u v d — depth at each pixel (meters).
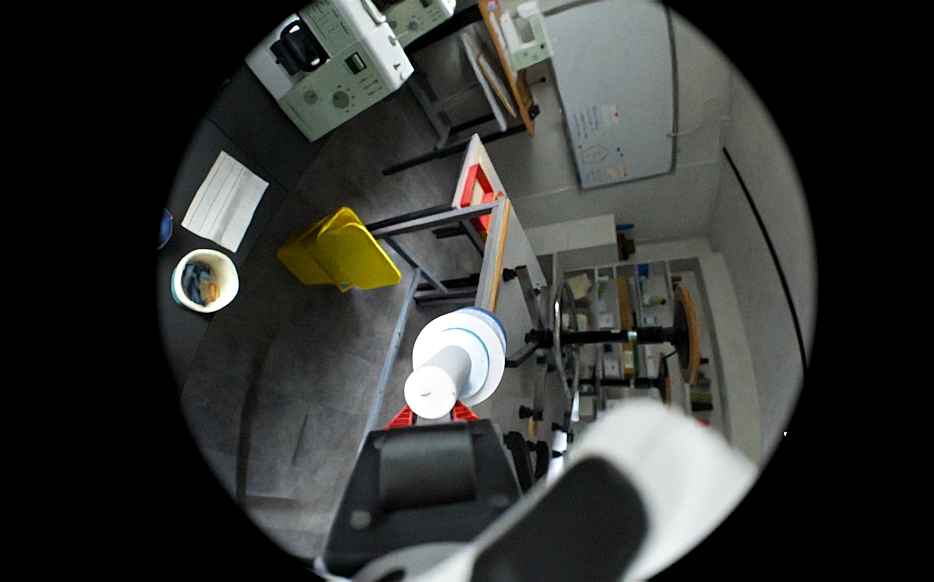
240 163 0.532
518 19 1.934
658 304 3.329
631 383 1.584
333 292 1.535
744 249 2.392
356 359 1.628
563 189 3.263
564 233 3.591
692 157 2.635
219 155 0.491
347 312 1.606
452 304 2.085
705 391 2.671
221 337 1.020
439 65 2.311
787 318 1.702
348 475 1.469
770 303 1.970
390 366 1.459
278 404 1.198
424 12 0.832
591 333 1.074
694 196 3.001
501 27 1.787
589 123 2.534
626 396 2.743
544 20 1.778
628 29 1.825
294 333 1.312
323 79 0.555
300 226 1.386
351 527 0.080
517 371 1.155
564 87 2.299
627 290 3.340
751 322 2.362
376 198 1.887
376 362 1.761
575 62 2.113
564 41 1.994
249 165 0.551
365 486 0.100
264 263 1.211
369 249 1.034
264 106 0.577
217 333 1.007
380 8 0.803
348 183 1.683
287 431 1.214
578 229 3.532
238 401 1.045
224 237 0.502
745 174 2.137
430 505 0.090
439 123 2.488
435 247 2.459
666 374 0.822
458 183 1.463
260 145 0.572
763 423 2.048
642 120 2.410
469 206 1.370
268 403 1.158
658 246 3.724
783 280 1.706
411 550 0.068
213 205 0.483
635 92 2.218
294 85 0.567
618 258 3.504
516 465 0.876
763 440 1.997
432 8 0.825
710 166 2.653
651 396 2.636
